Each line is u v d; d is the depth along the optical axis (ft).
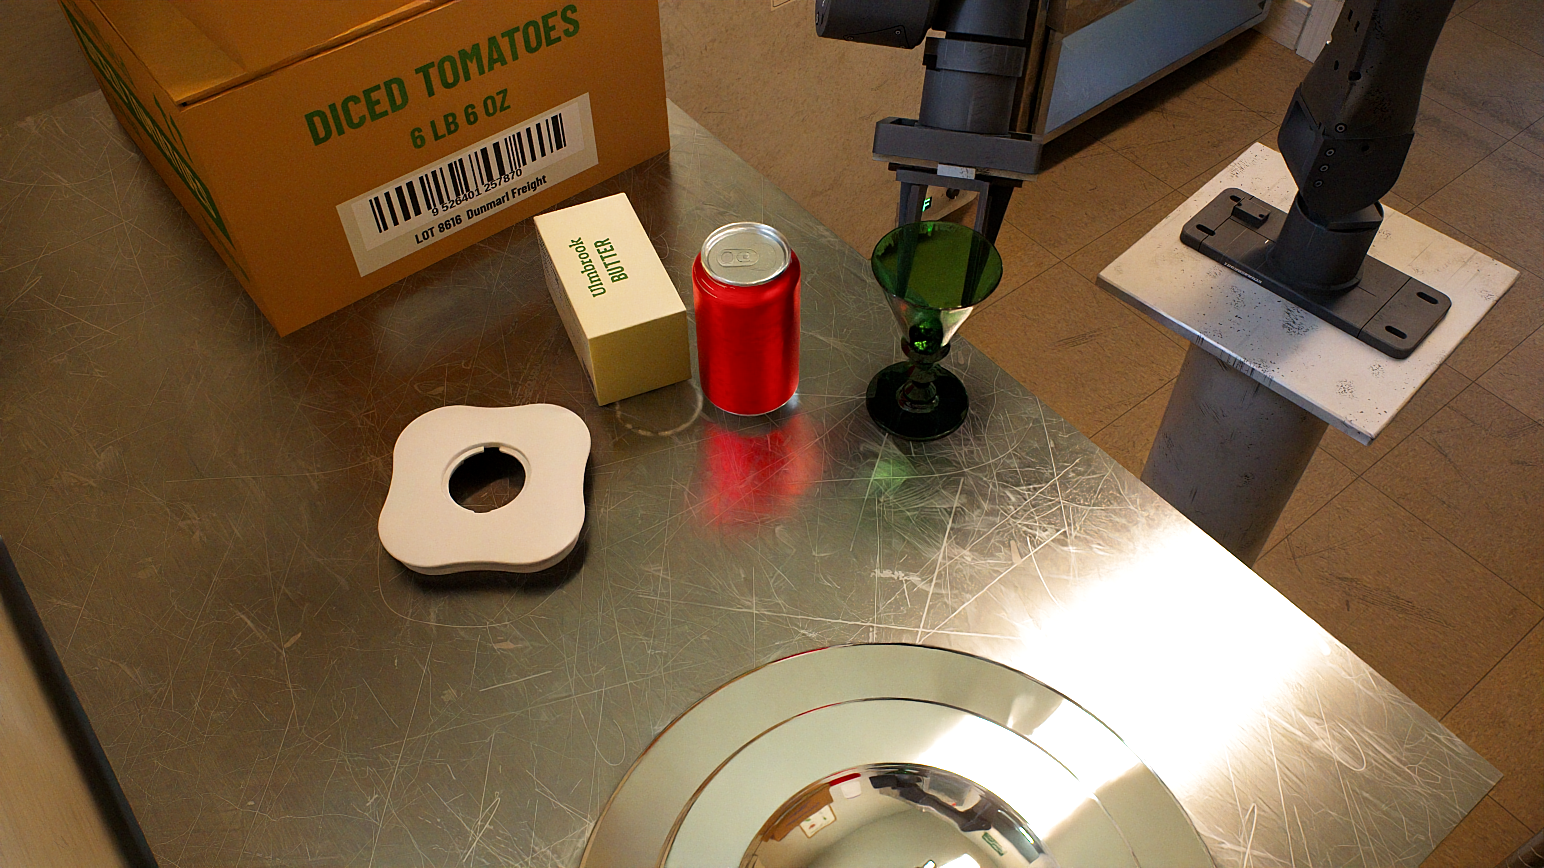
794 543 2.477
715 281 2.402
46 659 2.624
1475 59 8.368
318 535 2.503
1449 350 2.916
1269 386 2.890
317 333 2.861
